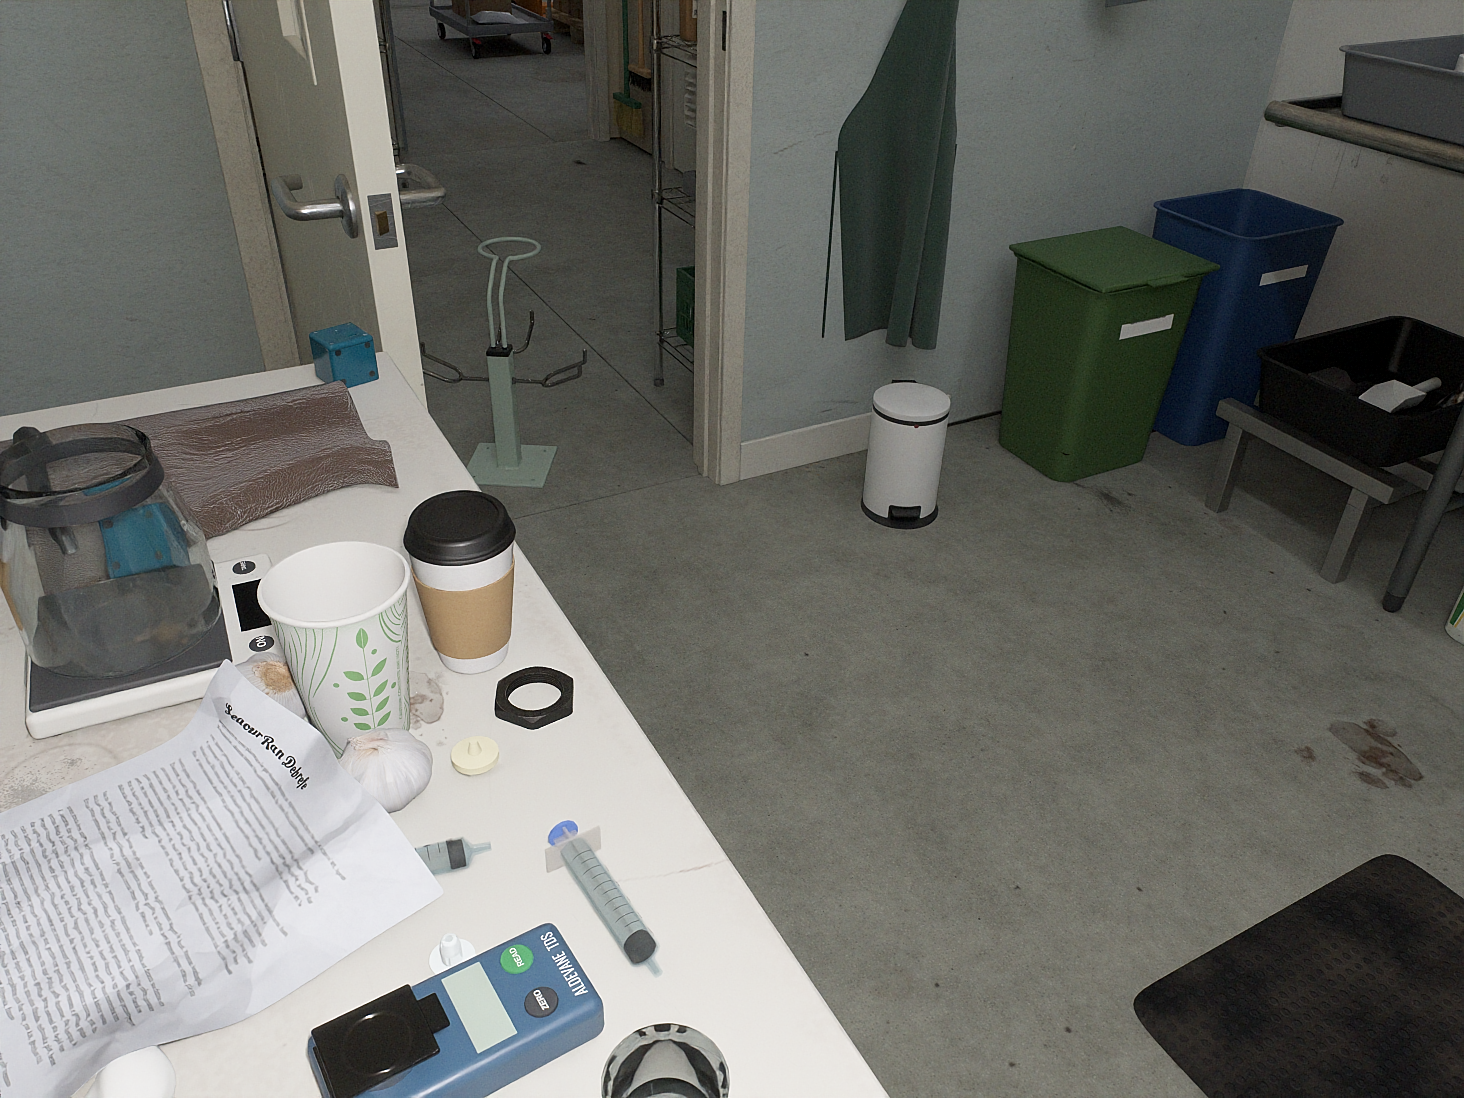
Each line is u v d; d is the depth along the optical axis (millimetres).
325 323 1638
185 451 925
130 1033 495
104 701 665
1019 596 2360
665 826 622
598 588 2348
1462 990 1579
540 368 3240
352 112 1100
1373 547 2552
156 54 1754
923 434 2464
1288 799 1892
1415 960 1619
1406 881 1739
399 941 556
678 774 1907
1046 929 1661
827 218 2488
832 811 1845
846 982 1579
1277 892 1728
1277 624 2300
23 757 654
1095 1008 1554
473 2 7168
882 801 1866
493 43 7412
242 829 612
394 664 633
